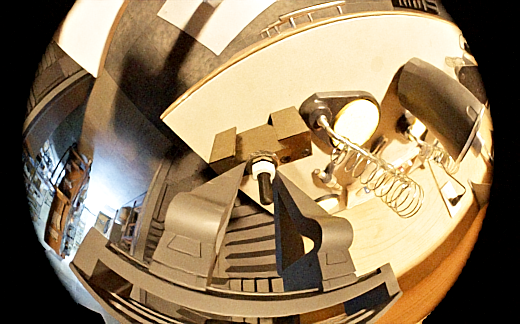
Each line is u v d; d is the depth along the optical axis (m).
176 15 0.490
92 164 1.265
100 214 2.917
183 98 0.118
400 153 0.206
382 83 0.111
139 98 0.829
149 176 1.500
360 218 0.321
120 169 1.380
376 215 0.296
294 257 0.072
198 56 0.719
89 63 0.057
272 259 0.357
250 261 0.379
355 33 0.079
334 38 0.086
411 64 0.073
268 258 0.359
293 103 0.131
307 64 0.105
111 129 0.958
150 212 0.727
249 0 0.497
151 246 0.600
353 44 0.087
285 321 0.198
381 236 0.250
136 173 1.450
